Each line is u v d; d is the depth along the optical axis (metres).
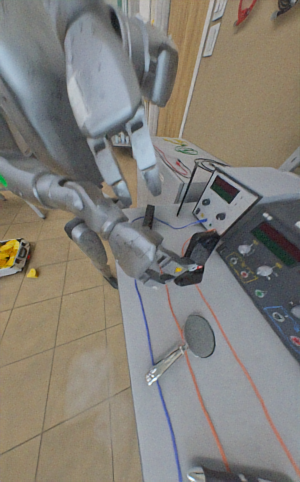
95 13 0.100
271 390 0.176
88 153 0.294
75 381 0.639
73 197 0.164
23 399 0.585
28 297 0.855
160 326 0.210
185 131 0.941
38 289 0.894
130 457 0.524
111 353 0.723
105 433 0.553
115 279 0.970
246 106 0.528
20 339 0.716
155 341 0.196
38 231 1.226
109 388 0.638
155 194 0.187
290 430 0.155
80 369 0.668
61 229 1.277
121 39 0.153
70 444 0.527
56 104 0.204
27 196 0.188
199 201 0.379
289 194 0.249
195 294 0.252
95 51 0.105
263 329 0.225
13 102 0.189
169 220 0.397
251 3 0.454
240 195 0.255
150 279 0.184
